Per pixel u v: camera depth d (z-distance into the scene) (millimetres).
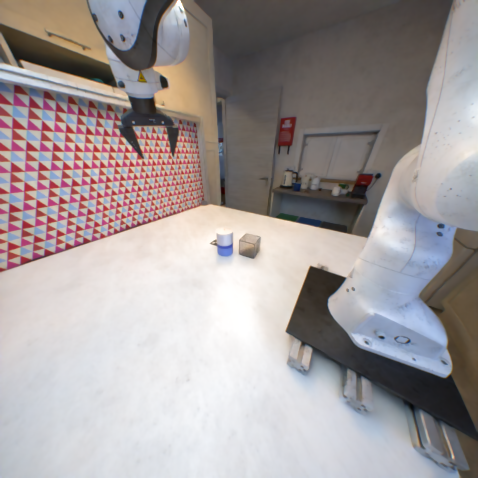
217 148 1485
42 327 403
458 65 167
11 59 629
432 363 293
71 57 798
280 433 253
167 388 300
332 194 1708
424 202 187
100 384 304
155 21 218
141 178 915
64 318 425
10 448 238
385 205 292
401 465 228
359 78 1507
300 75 1726
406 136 1501
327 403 284
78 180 694
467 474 717
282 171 2264
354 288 335
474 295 1130
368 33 1372
